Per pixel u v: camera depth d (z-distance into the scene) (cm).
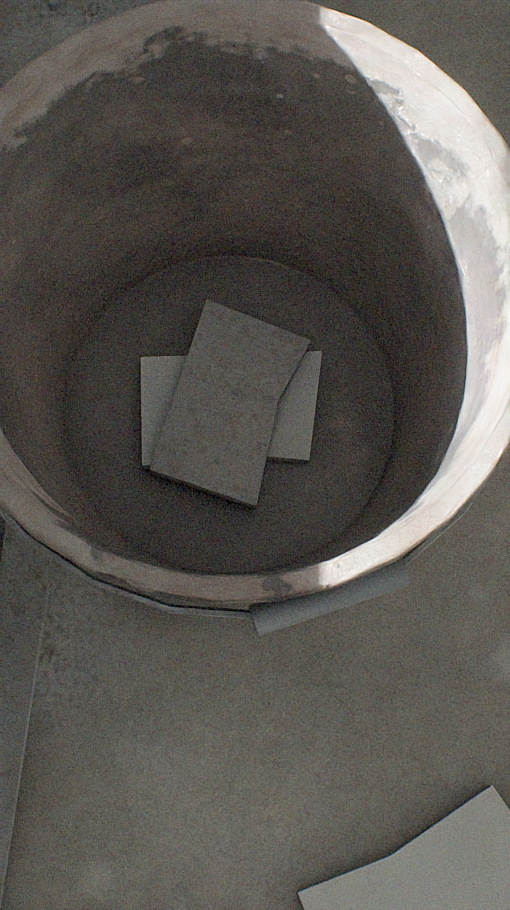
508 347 78.6
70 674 99.4
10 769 96.9
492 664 99.8
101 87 82.9
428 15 109.3
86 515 91.9
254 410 100.1
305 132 89.1
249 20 80.3
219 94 86.6
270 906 96.5
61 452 98.8
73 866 96.9
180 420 99.9
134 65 82.4
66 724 98.7
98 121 85.4
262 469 99.3
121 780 98.0
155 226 98.8
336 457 102.0
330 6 109.3
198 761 98.3
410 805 97.9
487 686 99.5
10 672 98.2
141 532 100.9
